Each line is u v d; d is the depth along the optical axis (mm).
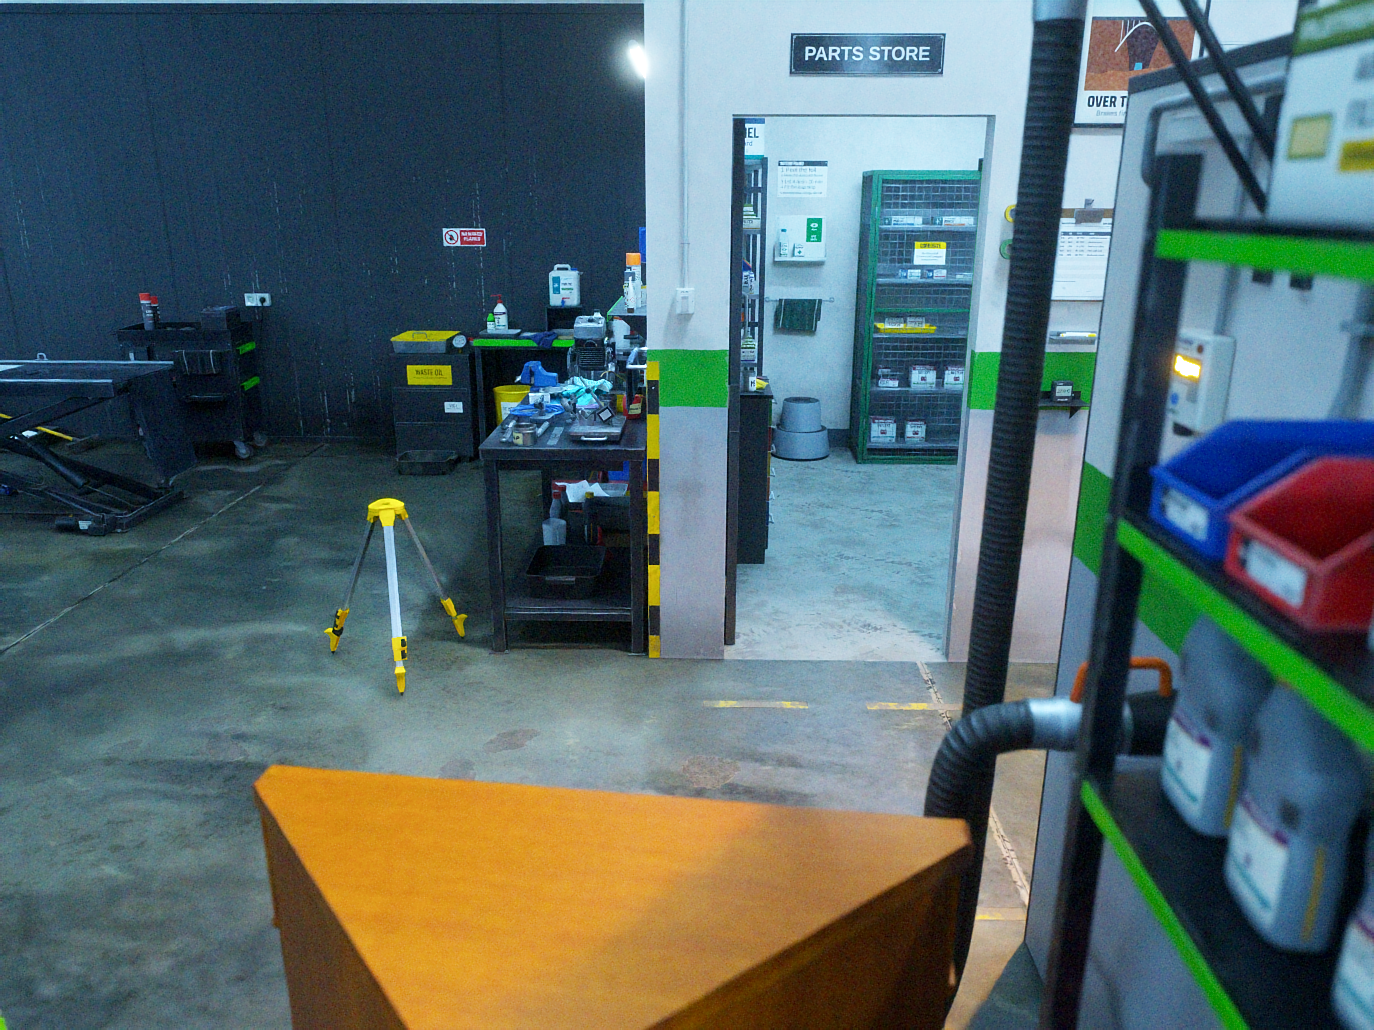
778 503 6147
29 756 3347
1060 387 3652
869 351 6832
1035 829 2981
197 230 7174
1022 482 1757
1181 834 1027
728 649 4159
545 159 6986
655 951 1146
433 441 6982
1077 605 2198
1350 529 862
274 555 5225
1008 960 2468
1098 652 1105
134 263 7250
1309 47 877
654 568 3963
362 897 1232
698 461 3835
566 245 7152
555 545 4527
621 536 4963
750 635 4293
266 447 7465
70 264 7262
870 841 1343
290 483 6534
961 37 3385
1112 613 1085
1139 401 1017
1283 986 829
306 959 1421
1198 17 1271
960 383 6989
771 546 5389
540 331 7195
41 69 6880
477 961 1130
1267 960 858
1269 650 771
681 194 3551
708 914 1205
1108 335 2043
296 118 6938
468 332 7348
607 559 4632
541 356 7387
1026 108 1611
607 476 5986
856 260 7144
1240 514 860
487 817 1391
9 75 6895
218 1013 2299
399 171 7028
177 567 5052
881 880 1266
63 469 5794
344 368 7445
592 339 5284
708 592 3991
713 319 3676
